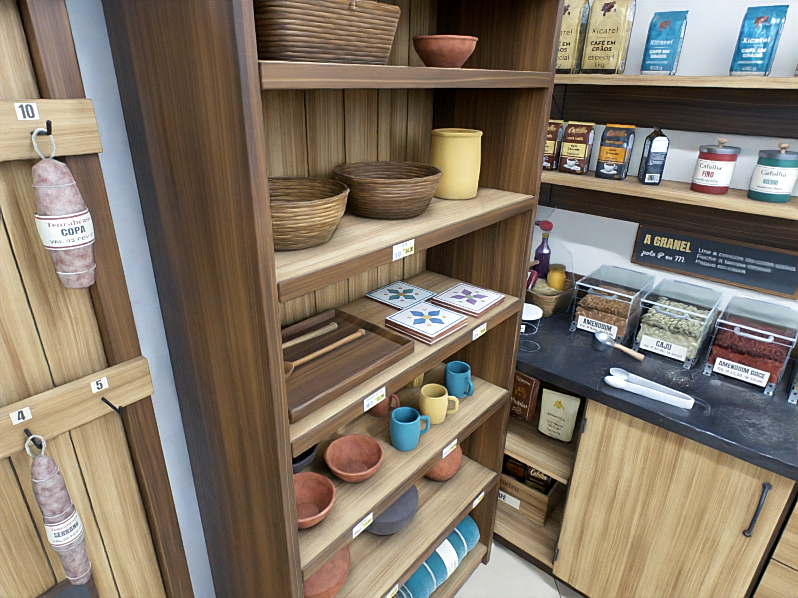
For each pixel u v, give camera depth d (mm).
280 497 896
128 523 1088
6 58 721
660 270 1795
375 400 1023
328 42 780
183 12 649
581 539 1641
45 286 839
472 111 1377
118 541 1081
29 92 751
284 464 872
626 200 1784
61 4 723
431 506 1585
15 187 771
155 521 1097
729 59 1492
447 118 1435
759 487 1234
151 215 895
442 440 1362
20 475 892
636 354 1570
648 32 1490
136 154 862
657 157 1558
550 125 1778
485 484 1676
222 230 750
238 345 827
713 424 1286
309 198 1023
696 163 1511
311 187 1018
